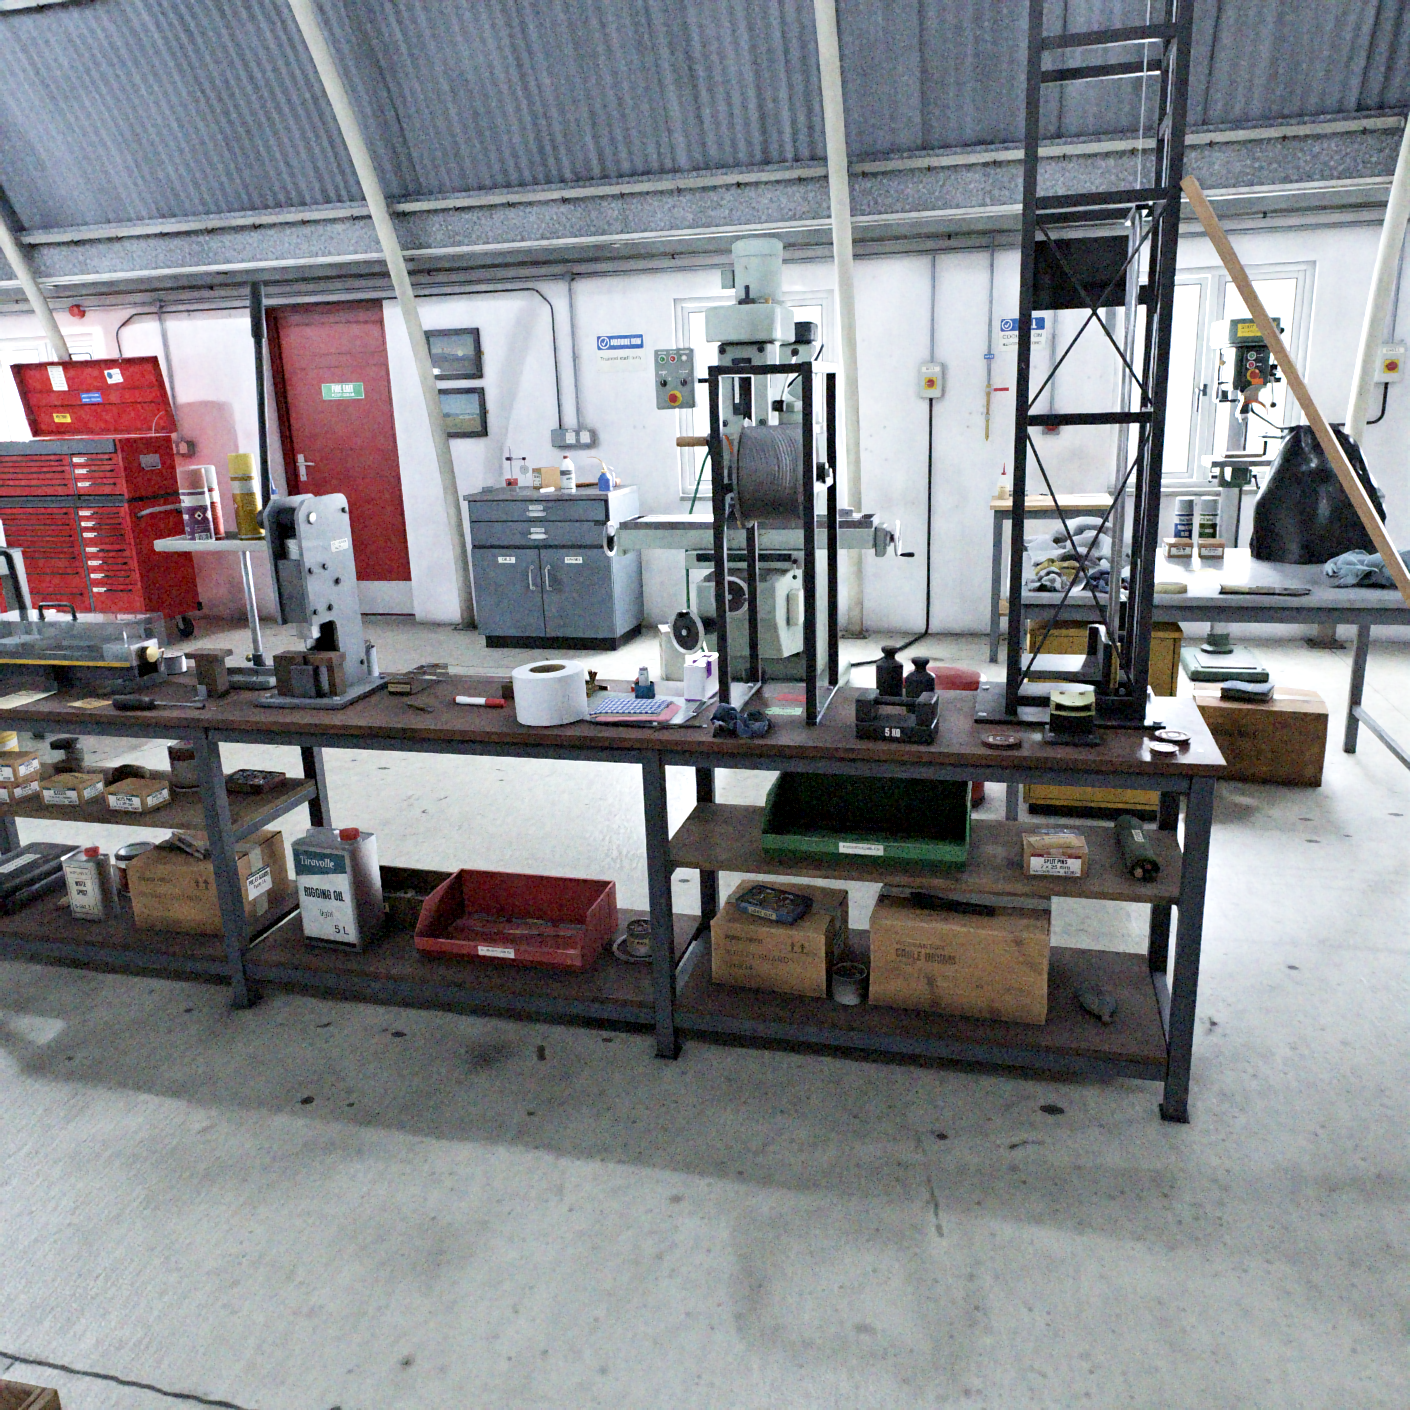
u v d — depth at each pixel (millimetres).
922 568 6476
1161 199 2024
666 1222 2019
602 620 6337
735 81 5339
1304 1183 2054
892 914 2407
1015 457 2199
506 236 6085
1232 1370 1678
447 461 6792
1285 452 3868
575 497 6176
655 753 2323
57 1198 2140
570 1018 2685
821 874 2344
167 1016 2763
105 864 2966
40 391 7183
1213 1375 1671
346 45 5570
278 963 2732
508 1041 2600
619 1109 2340
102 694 2831
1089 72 2213
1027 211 2081
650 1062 2498
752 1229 1994
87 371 7033
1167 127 2104
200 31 5660
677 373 4661
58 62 5943
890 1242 1952
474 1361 1744
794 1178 2117
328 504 2644
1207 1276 1853
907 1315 1799
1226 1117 2242
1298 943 2901
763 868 2375
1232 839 3551
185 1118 2365
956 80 5141
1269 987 2702
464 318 6790
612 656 6287
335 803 4172
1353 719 4255
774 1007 2443
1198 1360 1697
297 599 2600
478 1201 2089
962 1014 2385
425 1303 1859
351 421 7368
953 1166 2133
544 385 6770
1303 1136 2178
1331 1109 2253
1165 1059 2214
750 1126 2270
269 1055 2581
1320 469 3850
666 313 6471
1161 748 2094
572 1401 1669
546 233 6026
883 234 5720
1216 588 3518
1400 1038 2479
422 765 4562
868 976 2554
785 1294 1849
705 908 2831
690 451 6704
